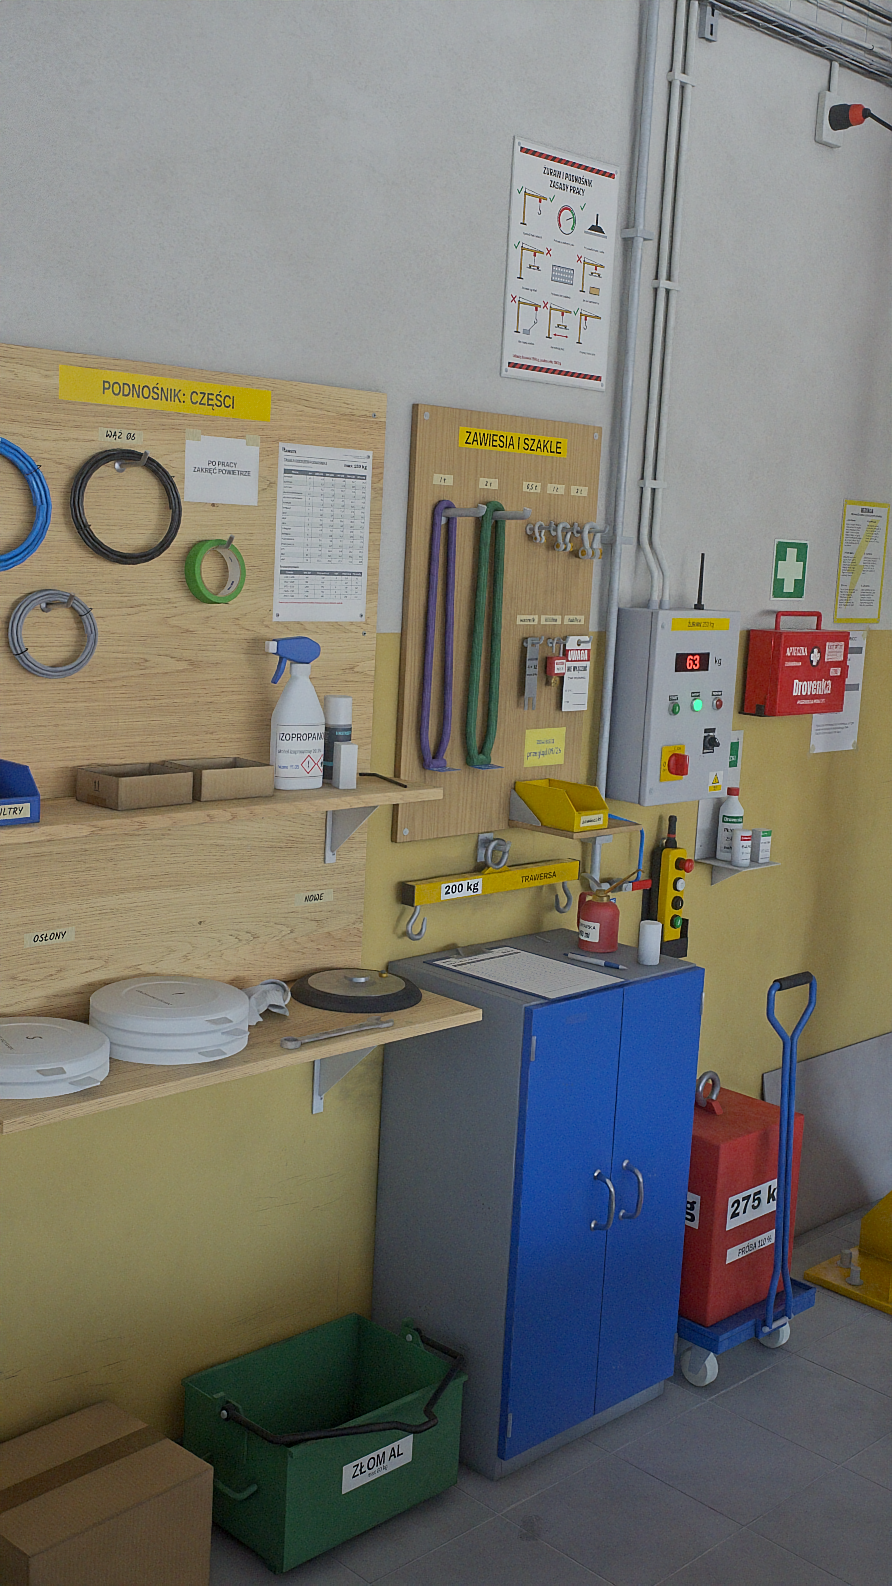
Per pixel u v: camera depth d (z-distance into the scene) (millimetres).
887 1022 4555
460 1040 3041
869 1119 4476
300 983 2905
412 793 2846
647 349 3440
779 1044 4186
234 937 2876
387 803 2808
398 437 2995
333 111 2787
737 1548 2901
